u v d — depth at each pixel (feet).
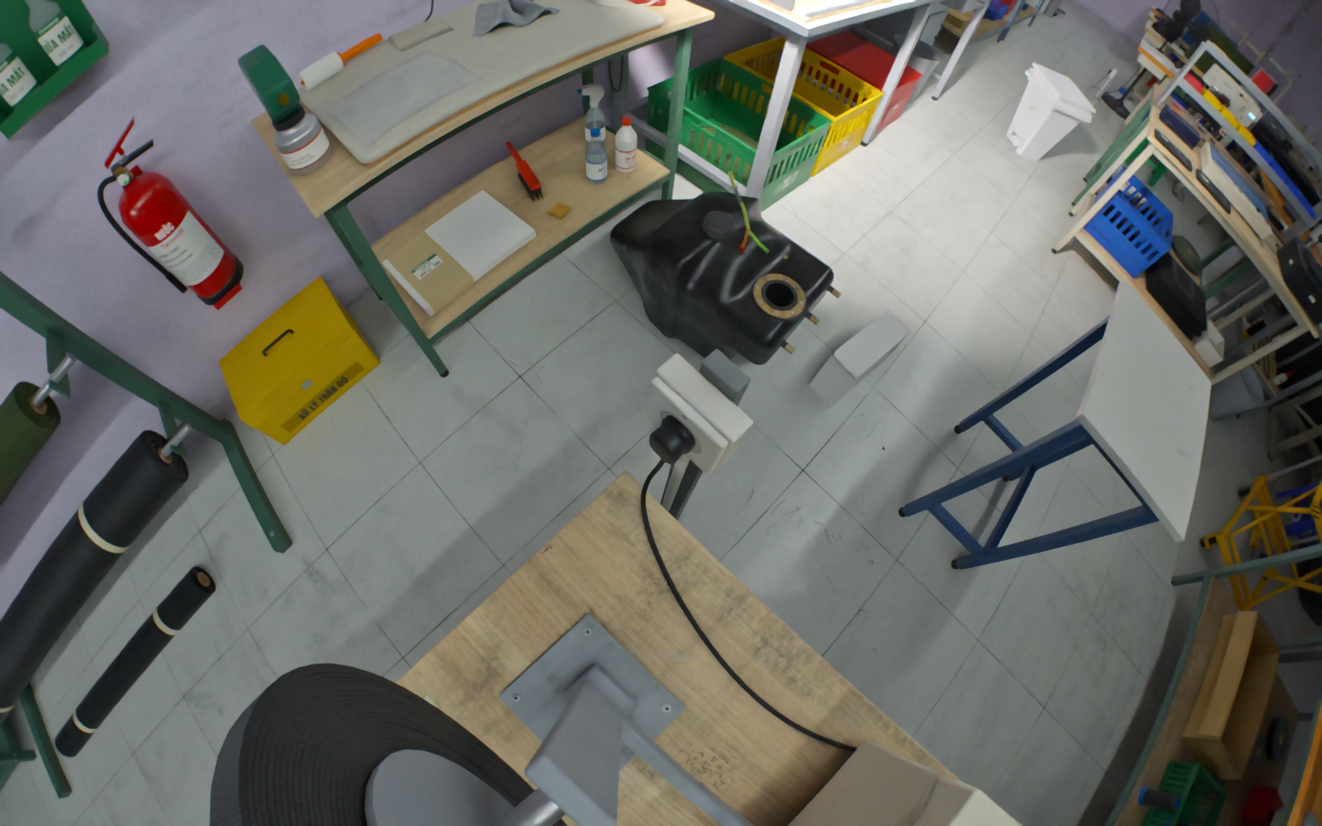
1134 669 4.093
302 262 4.131
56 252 1.922
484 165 5.158
